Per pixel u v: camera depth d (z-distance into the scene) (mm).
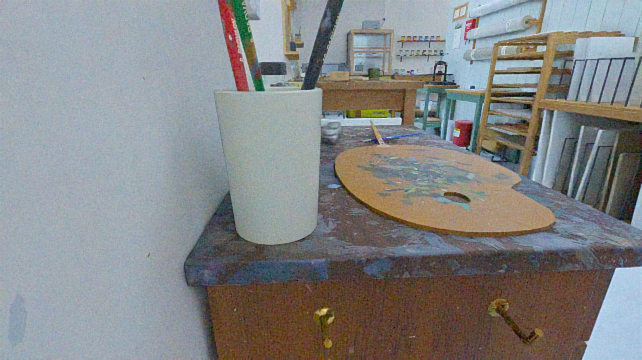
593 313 329
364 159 541
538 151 2299
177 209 262
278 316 303
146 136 213
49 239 130
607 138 1881
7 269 111
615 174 1756
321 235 298
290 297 297
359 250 272
